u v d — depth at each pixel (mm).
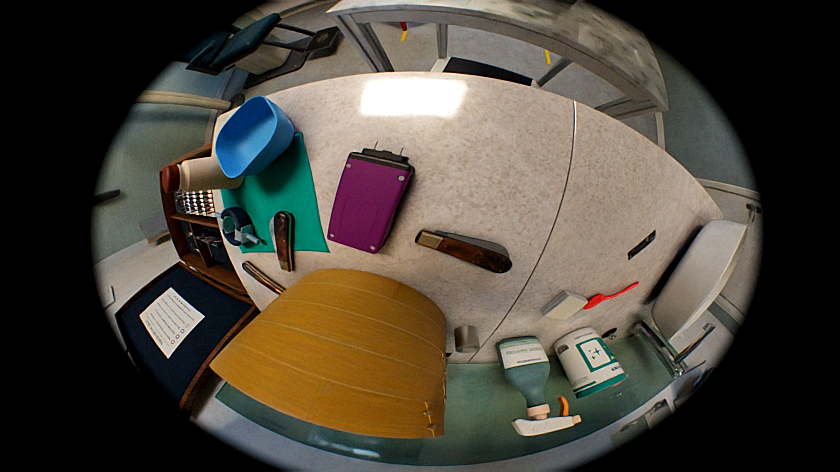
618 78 85
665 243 167
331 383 71
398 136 149
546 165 149
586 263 193
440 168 160
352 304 154
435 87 124
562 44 74
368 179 141
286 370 67
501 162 153
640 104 107
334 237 166
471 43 554
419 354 133
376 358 107
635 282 205
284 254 198
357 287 181
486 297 222
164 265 337
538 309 231
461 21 82
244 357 64
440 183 166
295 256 216
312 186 173
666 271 191
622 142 121
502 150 148
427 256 200
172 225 297
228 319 250
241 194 180
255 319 120
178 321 153
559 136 134
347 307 148
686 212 135
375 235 162
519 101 123
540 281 207
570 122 125
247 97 714
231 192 180
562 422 69
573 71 550
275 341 89
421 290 222
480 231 184
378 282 200
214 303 273
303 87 120
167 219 270
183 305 206
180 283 265
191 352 108
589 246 182
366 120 142
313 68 659
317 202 181
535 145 142
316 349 94
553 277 204
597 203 159
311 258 214
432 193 171
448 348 288
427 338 160
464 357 306
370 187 144
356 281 191
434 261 202
